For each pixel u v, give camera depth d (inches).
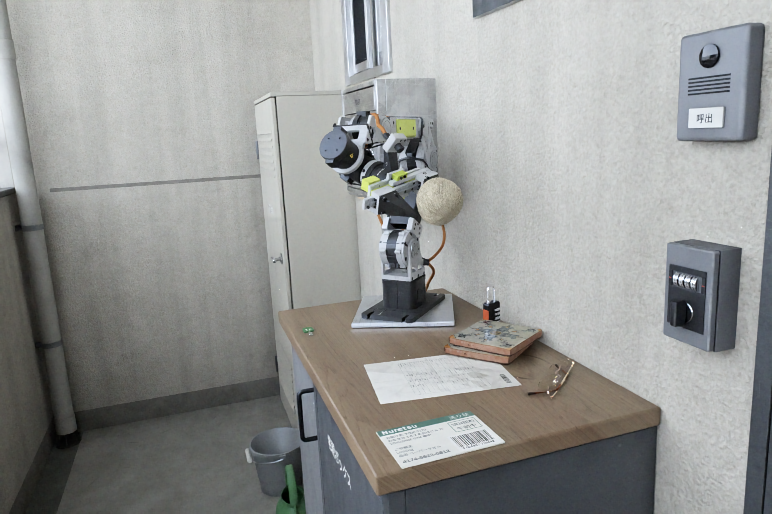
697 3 29.24
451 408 35.62
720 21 28.14
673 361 33.32
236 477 89.21
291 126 86.69
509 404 35.76
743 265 28.41
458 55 53.93
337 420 36.18
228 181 107.09
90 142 98.74
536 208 44.66
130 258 103.86
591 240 38.95
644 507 35.67
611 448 33.99
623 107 34.84
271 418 107.44
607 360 38.75
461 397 37.01
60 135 97.13
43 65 94.69
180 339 109.05
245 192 108.40
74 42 95.55
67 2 94.30
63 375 99.48
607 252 37.59
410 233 52.48
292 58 107.11
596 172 37.75
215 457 95.14
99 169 99.87
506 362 41.43
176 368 109.71
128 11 97.31
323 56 100.91
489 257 52.55
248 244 110.19
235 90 104.85
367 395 37.96
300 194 88.83
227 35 102.88
